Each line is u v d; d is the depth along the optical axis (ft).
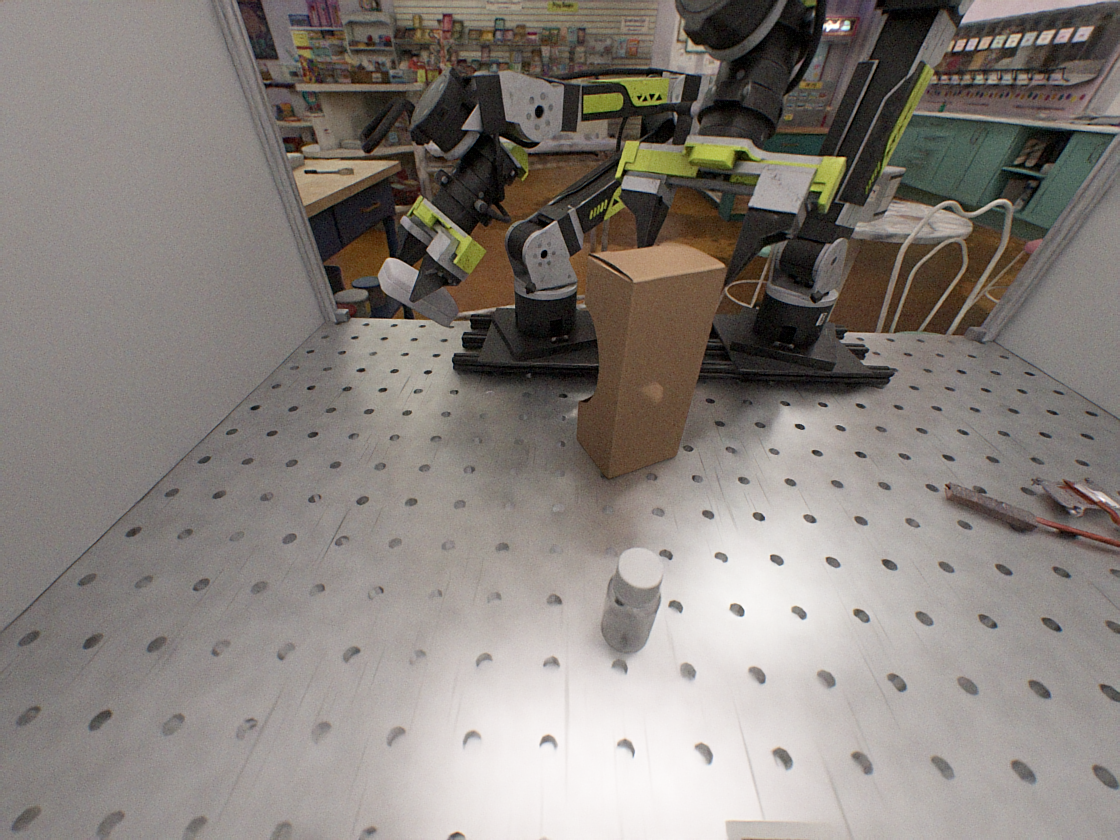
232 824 0.816
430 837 0.805
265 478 1.520
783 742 0.927
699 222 14.154
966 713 0.973
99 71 1.269
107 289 1.312
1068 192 11.603
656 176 1.276
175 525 1.358
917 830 0.820
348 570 1.240
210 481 1.506
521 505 1.436
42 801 0.839
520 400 1.907
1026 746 0.926
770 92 1.068
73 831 0.807
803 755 0.909
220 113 1.707
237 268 1.823
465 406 1.868
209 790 0.855
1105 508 1.404
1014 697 1.000
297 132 26.898
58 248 1.183
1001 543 1.337
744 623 1.130
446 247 1.508
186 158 1.564
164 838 0.800
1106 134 10.820
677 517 1.403
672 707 0.977
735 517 1.406
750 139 1.113
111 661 1.041
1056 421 1.827
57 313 1.186
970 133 14.536
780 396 1.952
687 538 1.339
